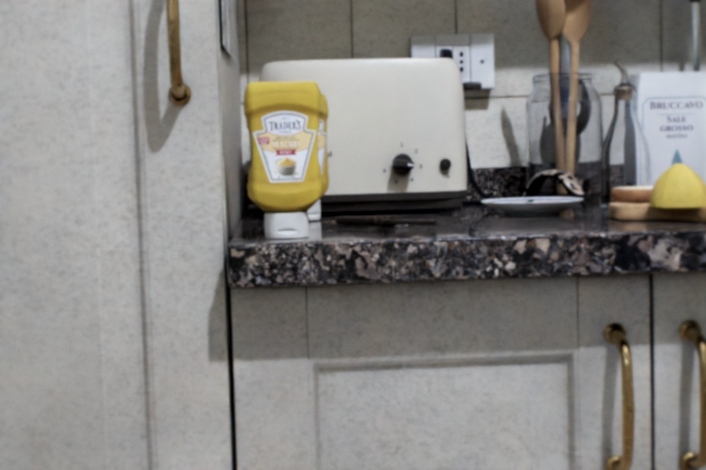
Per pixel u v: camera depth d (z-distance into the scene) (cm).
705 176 145.2
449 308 106.5
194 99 103.6
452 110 138.7
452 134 138.8
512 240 102.4
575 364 107.8
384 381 107.2
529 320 107.1
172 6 98.4
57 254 103.9
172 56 99.0
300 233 105.6
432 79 137.8
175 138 103.7
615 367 107.9
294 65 137.0
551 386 108.2
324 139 131.2
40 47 102.5
